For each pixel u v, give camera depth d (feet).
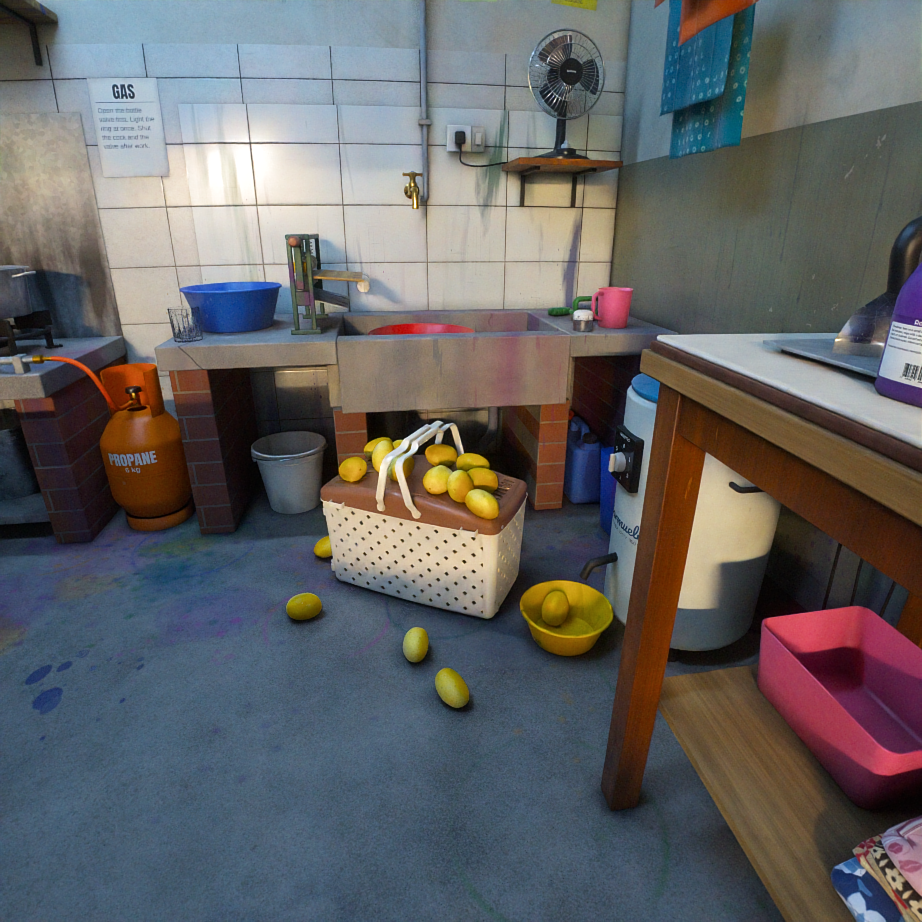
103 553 5.562
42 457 5.356
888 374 1.398
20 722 3.590
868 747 2.123
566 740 3.556
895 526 1.269
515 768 3.365
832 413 1.378
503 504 4.473
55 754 3.374
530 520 6.275
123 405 5.464
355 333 6.845
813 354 1.732
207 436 5.553
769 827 2.174
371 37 5.963
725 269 4.945
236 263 6.583
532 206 6.884
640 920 2.571
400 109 6.249
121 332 6.675
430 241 6.850
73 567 5.318
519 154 6.632
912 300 1.316
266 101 6.035
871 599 3.596
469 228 6.865
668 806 3.122
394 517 4.507
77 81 5.657
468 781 3.282
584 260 7.241
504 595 4.849
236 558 5.514
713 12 2.512
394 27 5.961
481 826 3.022
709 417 2.002
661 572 2.485
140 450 5.576
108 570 5.283
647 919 2.575
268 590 5.031
